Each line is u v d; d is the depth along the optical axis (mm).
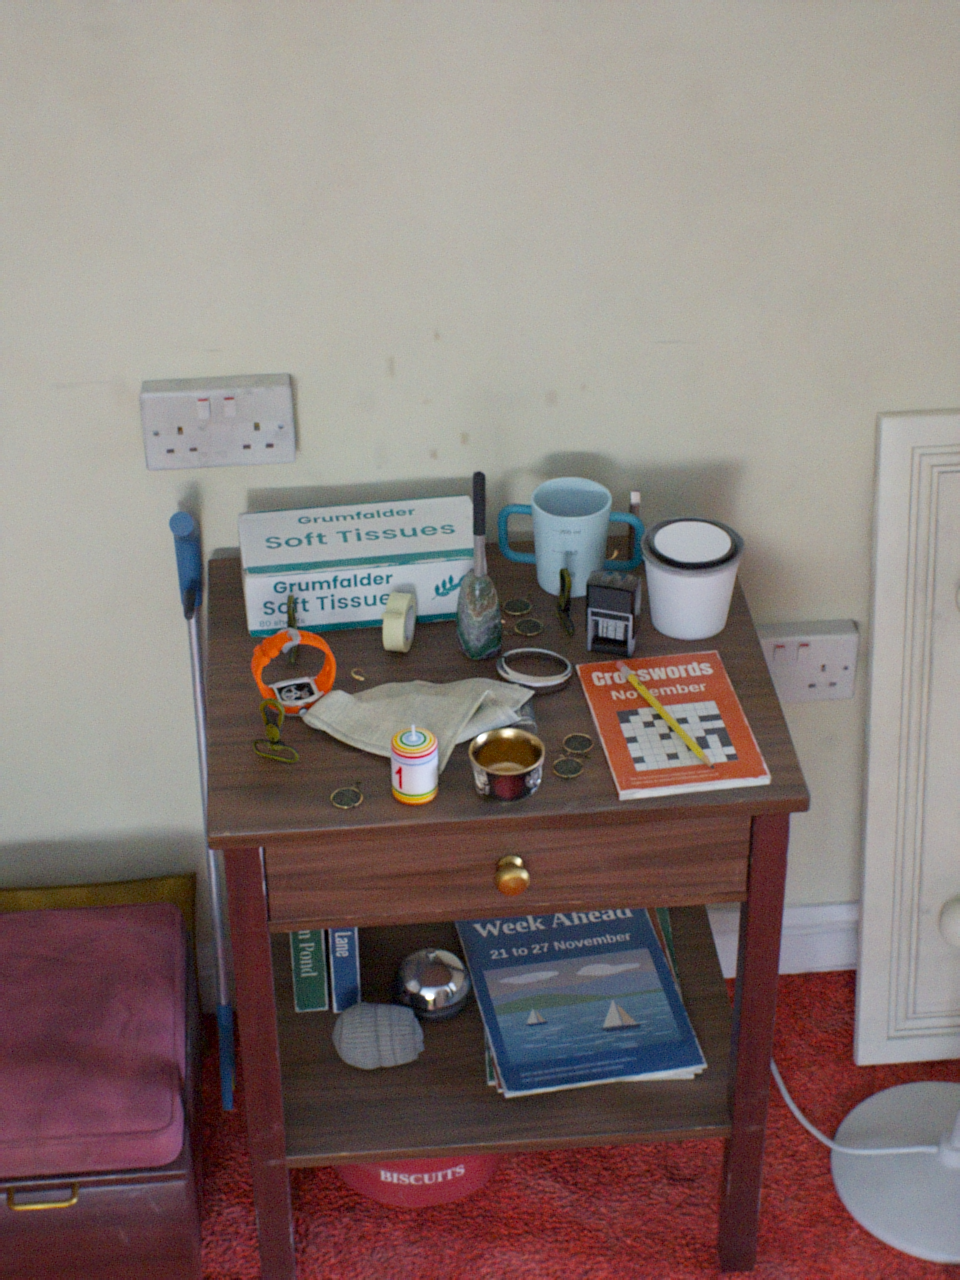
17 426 2345
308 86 2174
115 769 2590
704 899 2173
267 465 2393
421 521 2334
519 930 2557
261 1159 2306
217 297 2285
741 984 2233
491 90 2190
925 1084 2649
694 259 2303
